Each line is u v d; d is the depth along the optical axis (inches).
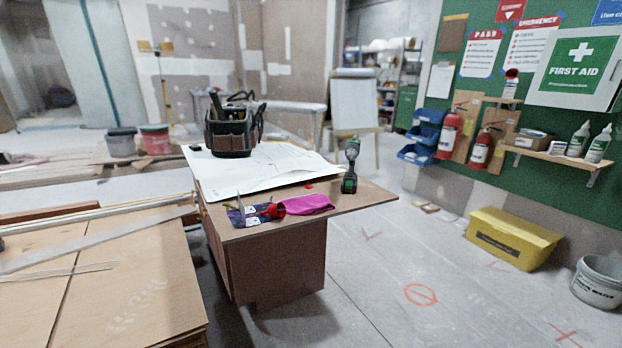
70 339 40.67
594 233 67.93
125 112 219.18
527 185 77.87
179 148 151.95
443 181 102.12
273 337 53.69
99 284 50.61
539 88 65.91
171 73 214.95
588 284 62.31
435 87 95.61
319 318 57.99
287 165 53.28
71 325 42.79
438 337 54.55
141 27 195.77
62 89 291.46
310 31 158.64
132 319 43.95
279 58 201.02
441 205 105.01
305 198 41.97
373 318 58.30
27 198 103.96
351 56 436.47
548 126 71.04
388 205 105.99
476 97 84.50
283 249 54.47
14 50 255.30
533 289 67.17
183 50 212.89
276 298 59.11
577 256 71.77
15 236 63.53
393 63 212.78
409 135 102.30
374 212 100.69
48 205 99.45
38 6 269.95
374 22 380.44
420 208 104.34
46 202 101.46
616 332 56.68
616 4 57.00
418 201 106.60
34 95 276.91
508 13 73.63
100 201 103.15
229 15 218.35
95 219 70.97
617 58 54.34
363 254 78.13
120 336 41.24
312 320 57.49
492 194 87.33
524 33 71.52
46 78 292.45
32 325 42.64
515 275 71.55
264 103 61.67
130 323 43.29
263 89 236.76
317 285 64.04
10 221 72.99
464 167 93.23
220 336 53.61
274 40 202.18
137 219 71.46
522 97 74.67
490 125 82.61
